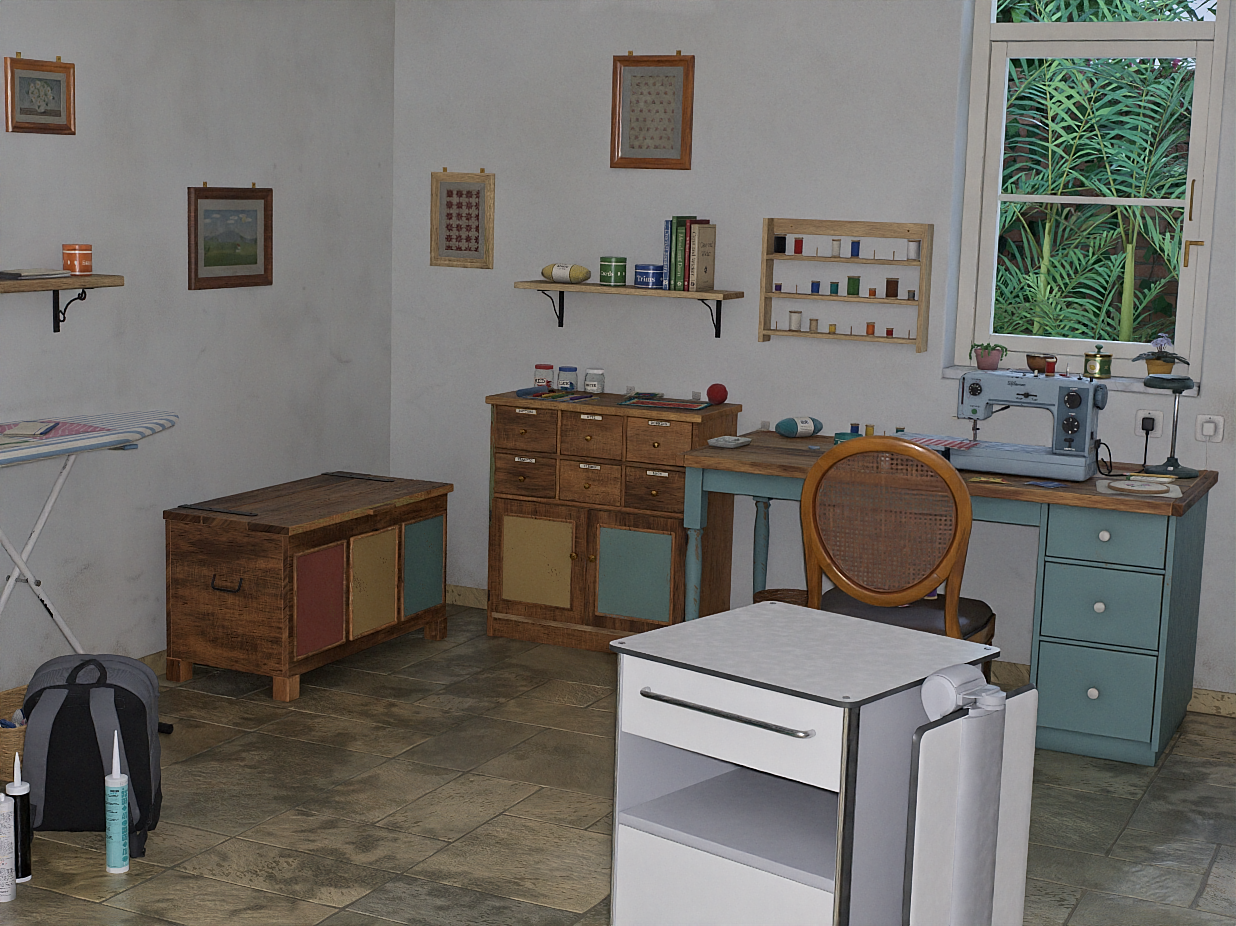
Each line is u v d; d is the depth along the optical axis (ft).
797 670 8.809
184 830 14.457
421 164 21.833
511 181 21.336
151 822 14.321
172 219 18.442
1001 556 19.369
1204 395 18.255
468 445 22.050
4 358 16.529
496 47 21.197
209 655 18.396
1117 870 14.189
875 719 8.550
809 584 15.739
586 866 13.956
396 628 19.752
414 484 20.336
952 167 19.067
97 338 17.612
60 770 14.036
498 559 20.608
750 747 8.762
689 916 9.123
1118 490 16.753
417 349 22.189
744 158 20.049
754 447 18.896
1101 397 17.105
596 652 20.289
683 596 19.661
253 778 15.745
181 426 18.878
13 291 15.791
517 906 13.148
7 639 16.897
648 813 9.354
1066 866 14.242
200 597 18.351
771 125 19.865
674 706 9.050
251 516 18.185
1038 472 17.306
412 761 16.344
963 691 8.597
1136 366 18.924
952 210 19.148
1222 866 14.336
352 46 21.002
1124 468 18.199
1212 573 18.443
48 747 13.511
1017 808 9.045
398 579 19.695
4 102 16.233
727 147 20.118
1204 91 18.356
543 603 20.412
